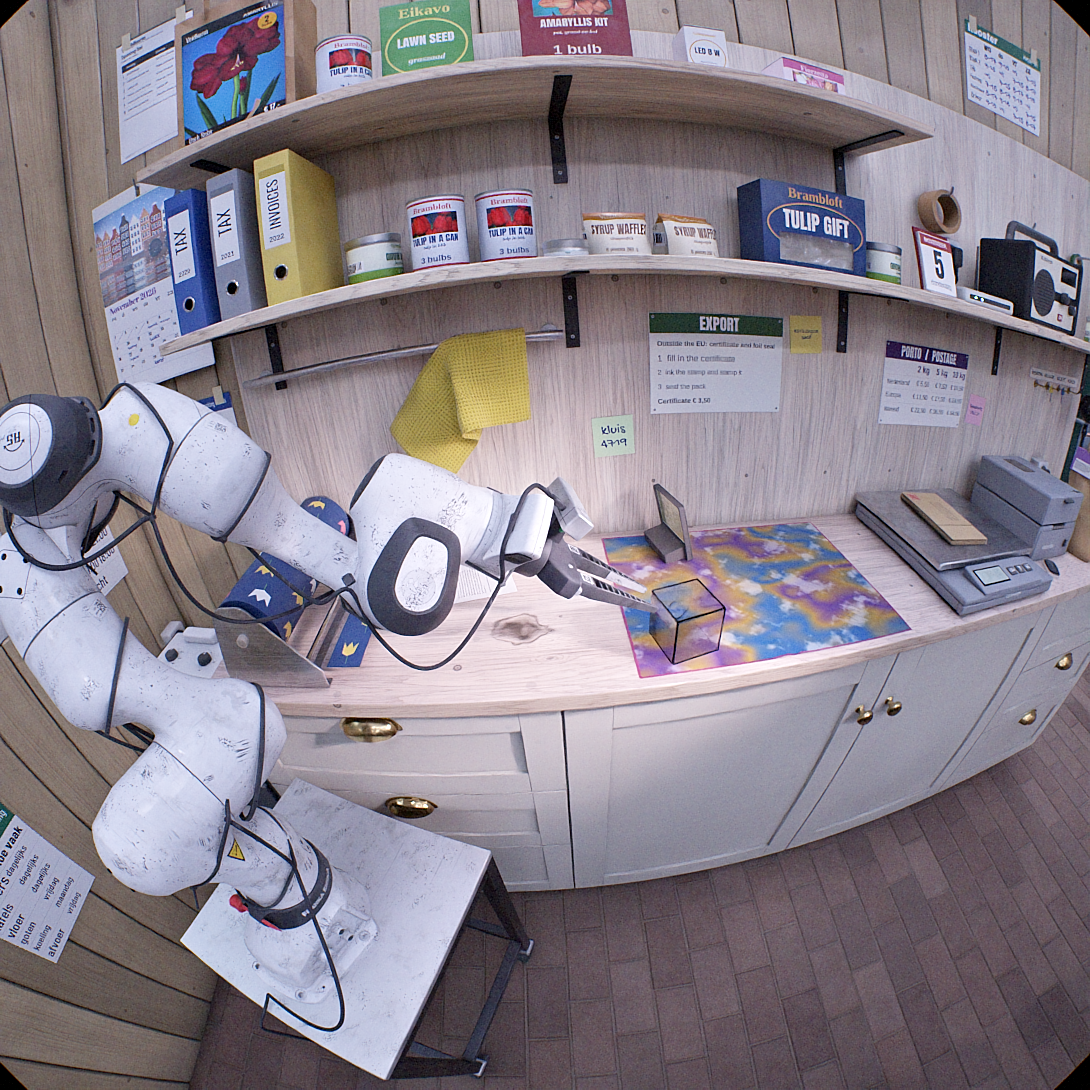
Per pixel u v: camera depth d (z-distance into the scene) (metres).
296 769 0.738
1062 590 0.611
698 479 0.933
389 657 0.699
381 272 0.618
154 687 0.314
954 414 0.849
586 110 0.556
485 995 0.833
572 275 0.637
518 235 0.595
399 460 0.465
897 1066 0.461
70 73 0.373
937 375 0.805
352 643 0.685
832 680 0.667
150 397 0.327
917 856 0.939
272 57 0.378
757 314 0.768
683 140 0.606
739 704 0.674
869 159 0.584
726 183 0.645
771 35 0.482
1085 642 0.749
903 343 0.775
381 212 0.662
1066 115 0.419
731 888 1.036
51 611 0.254
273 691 0.635
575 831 0.848
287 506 0.475
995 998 0.489
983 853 0.849
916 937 0.728
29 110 0.348
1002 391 0.812
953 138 0.519
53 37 0.316
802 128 0.522
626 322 0.781
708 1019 0.716
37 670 0.243
